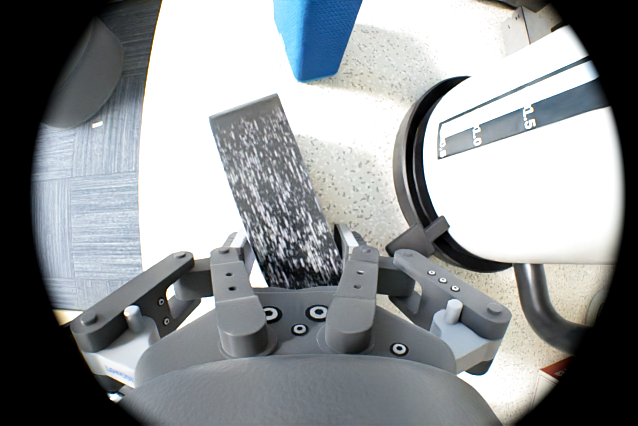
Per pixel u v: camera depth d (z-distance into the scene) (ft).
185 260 0.319
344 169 0.674
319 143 0.671
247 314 0.193
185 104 0.628
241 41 0.663
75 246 3.067
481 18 0.802
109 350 0.176
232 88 0.650
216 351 0.180
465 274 0.702
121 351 0.179
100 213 3.181
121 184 3.268
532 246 0.386
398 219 0.684
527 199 0.342
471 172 0.441
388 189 0.687
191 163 0.620
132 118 3.358
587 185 0.245
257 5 0.679
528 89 0.311
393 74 0.719
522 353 0.717
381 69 0.715
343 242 0.423
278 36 0.679
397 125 0.706
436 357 0.180
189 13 0.647
